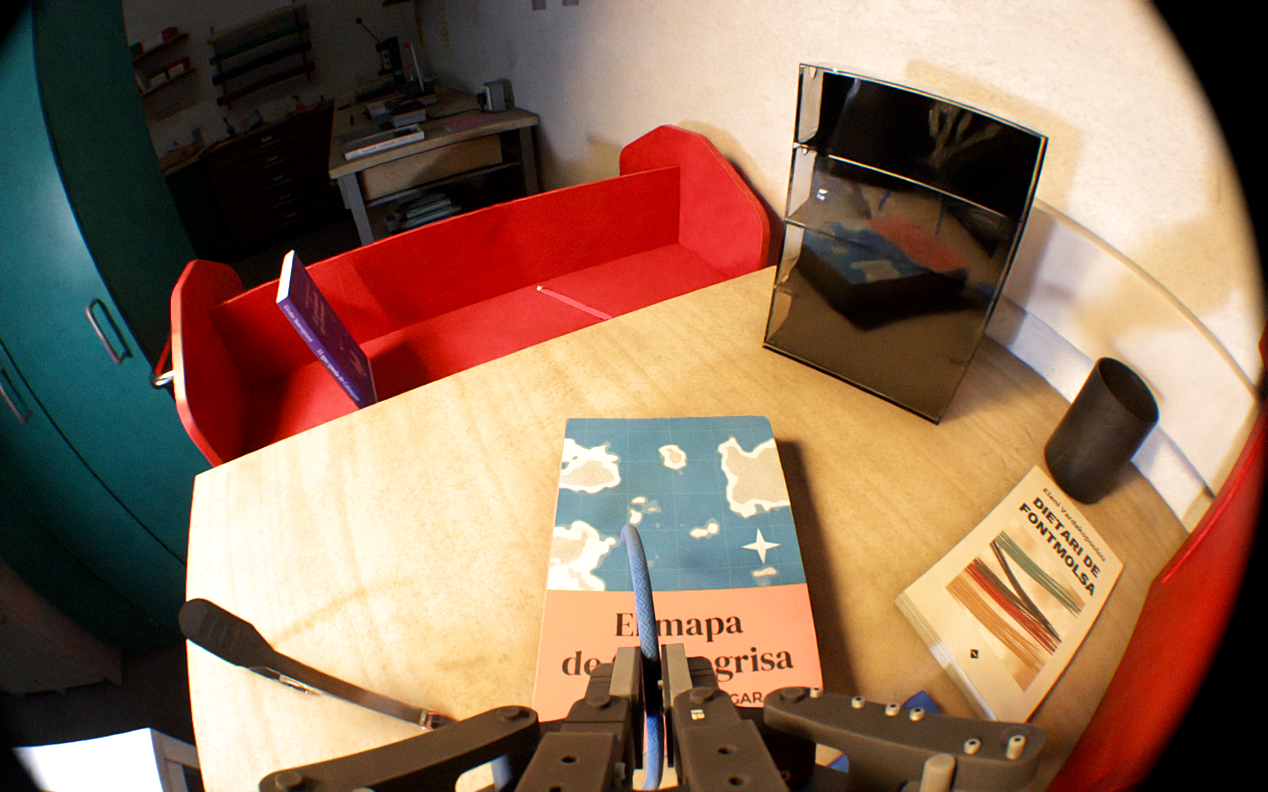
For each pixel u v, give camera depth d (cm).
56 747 16.1
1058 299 30.5
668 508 27.9
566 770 5.8
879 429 35.1
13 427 46.7
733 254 69.8
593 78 100.4
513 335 65.2
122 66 51.3
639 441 31.8
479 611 27.1
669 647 12.4
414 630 26.2
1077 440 25.7
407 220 162.8
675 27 69.2
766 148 65.0
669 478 29.5
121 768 18.7
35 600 62.3
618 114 97.9
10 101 22.2
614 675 10.8
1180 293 18.9
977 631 20.5
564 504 28.6
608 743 6.6
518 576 28.8
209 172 251.5
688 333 45.6
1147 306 21.3
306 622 26.2
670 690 9.6
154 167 70.4
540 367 43.4
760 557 24.9
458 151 137.9
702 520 27.1
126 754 20.0
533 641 25.6
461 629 26.3
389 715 20.0
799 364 41.4
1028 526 24.7
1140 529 22.3
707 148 65.0
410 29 281.7
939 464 31.8
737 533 26.2
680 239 81.3
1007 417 34.2
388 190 135.2
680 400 39.2
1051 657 17.5
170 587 87.4
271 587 28.0
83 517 65.0
